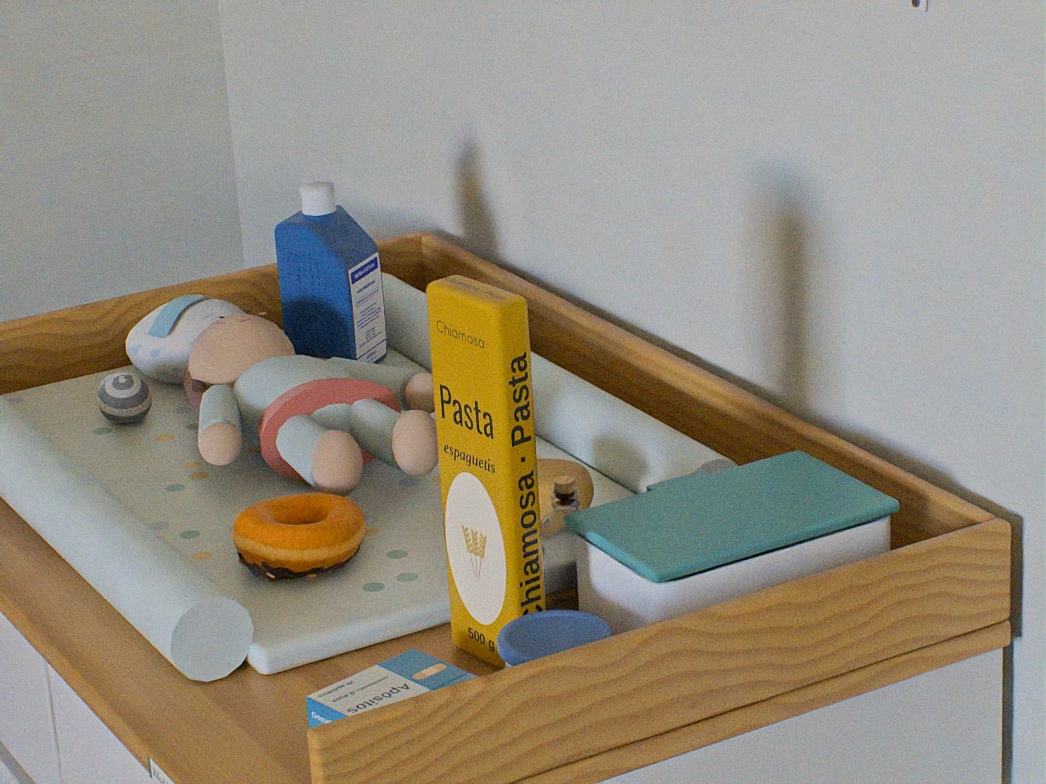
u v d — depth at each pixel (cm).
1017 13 167.6
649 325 219.0
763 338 203.6
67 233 287.0
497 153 236.7
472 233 244.9
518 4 226.8
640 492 199.4
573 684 162.8
